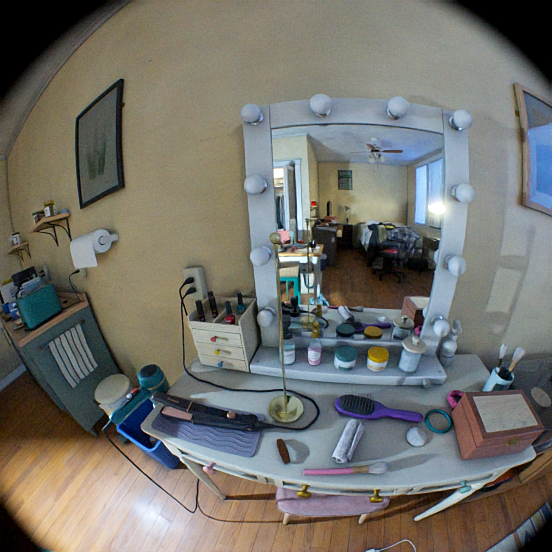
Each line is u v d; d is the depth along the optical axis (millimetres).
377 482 297
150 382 514
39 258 1106
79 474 660
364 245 502
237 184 581
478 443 250
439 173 374
